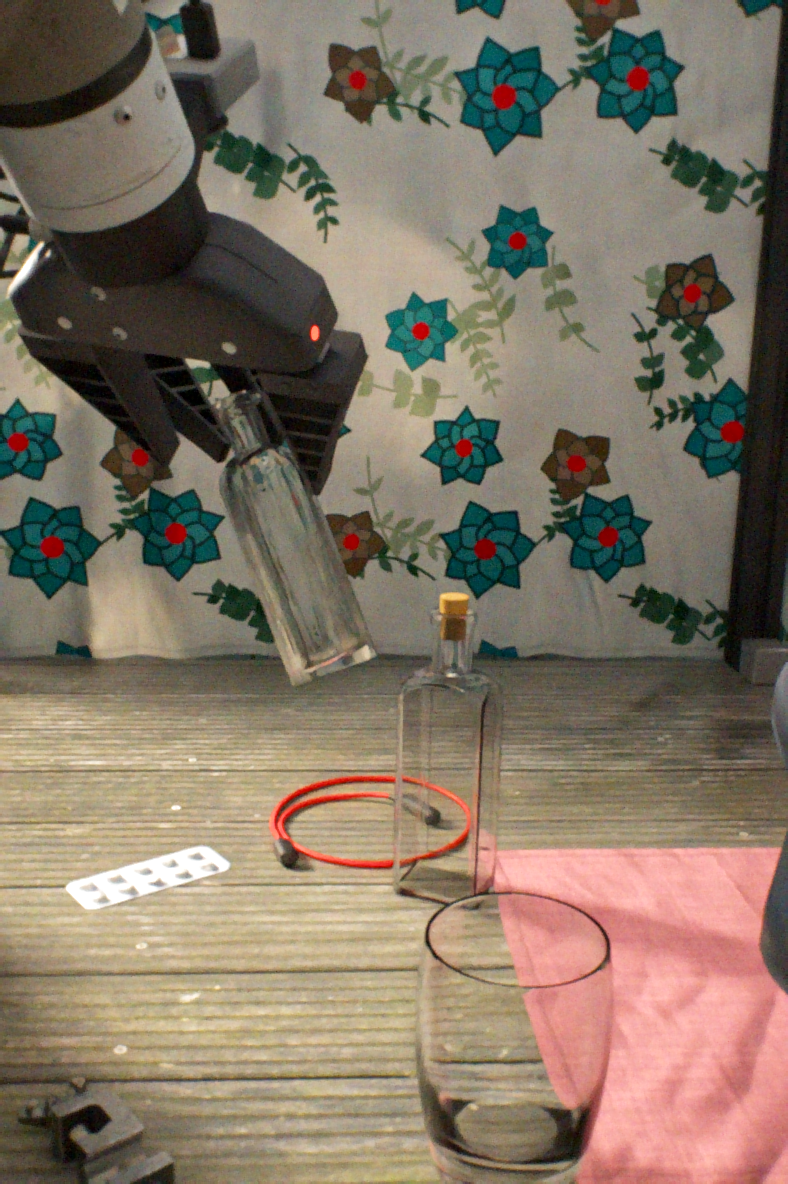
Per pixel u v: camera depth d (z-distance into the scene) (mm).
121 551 1138
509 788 855
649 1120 499
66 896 682
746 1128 495
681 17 1061
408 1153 478
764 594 1146
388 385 1131
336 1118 498
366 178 1078
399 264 1104
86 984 593
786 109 1036
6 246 590
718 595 1188
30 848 742
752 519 1118
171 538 1129
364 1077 525
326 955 625
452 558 1164
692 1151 481
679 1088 520
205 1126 491
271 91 1052
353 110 1060
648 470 1156
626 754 928
